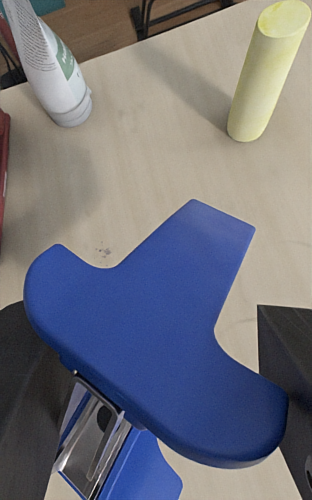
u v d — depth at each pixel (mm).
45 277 82
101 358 69
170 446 62
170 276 94
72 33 1303
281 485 205
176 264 98
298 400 65
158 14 1222
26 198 303
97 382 68
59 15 1347
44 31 208
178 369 71
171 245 105
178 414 64
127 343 73
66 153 306
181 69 300
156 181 275
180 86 295
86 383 70
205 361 74
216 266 101
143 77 308
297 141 257
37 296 77
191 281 94
